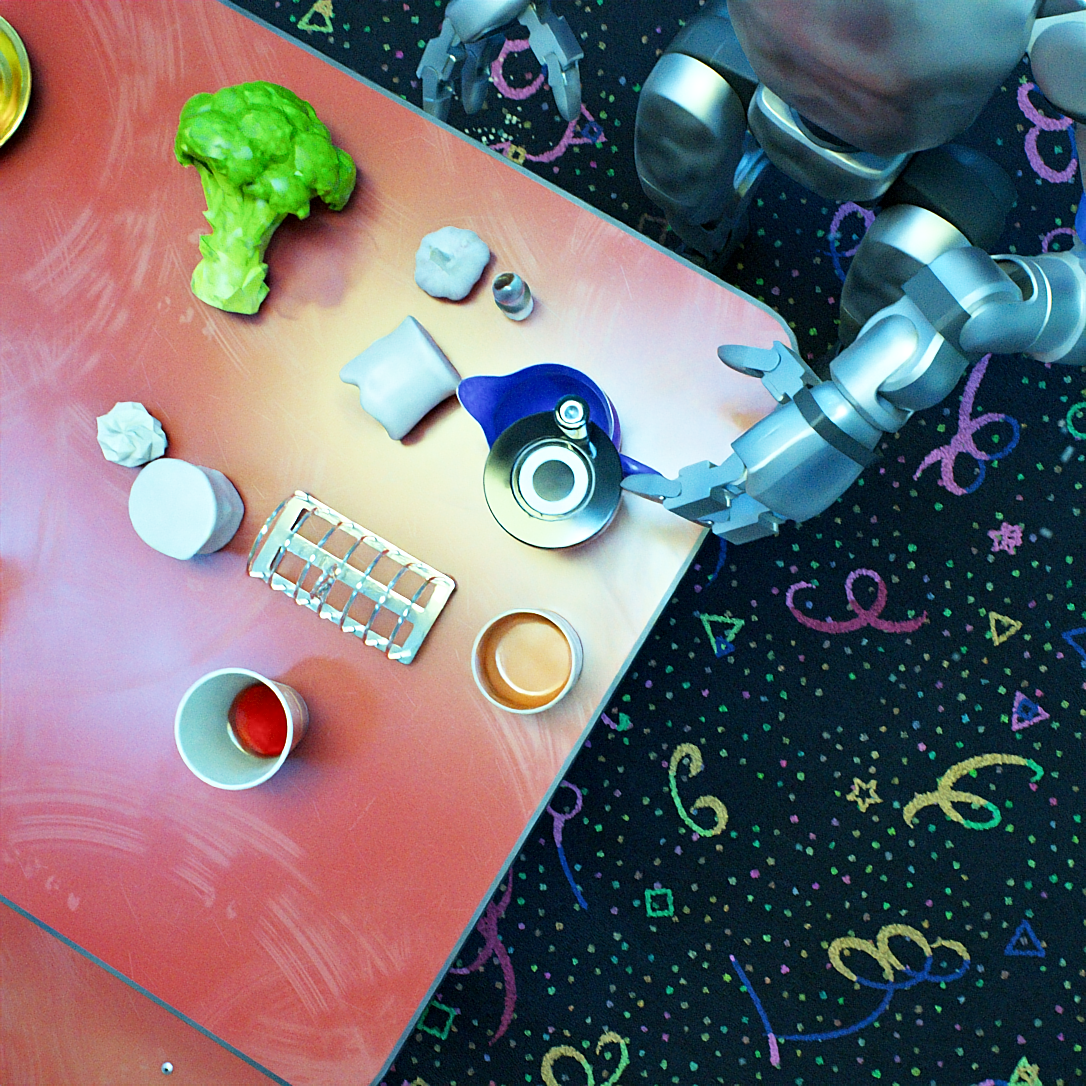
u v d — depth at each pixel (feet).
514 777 3.903
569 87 3.968
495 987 6.326
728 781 6.240
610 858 6.286
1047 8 2.622
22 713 4.055
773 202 6.281
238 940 3.973
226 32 4.041
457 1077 6.334
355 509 3.968
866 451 3.017
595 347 3.908
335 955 3.943
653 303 3.894
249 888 3.973
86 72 4.082
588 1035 6.277
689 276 3.886
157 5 4.064
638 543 3.882
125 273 4.055
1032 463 6.137
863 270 4.157
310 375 3.991
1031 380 6.146
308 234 4.001
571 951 6.294
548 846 6.316
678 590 6.283
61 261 4.076
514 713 3.907
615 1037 6.264
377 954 3.931
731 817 6.235
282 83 4.020
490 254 3.945
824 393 2.970
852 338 5.267
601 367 3.905
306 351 3.994
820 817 6.194
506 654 3.910
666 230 6.328
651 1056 6.246
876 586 6.193
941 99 2.900
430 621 3.880
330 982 3.942
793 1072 6.180
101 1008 4.991
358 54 6.496
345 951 3.940
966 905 6.121
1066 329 2.940
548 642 3.898
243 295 3.860
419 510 3.949
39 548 4.062
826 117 3.385
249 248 3.775
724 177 4.396
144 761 4.014
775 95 3.792
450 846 3.916
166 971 3.992
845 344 5.530
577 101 4.016
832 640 6.208
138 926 4.004
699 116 4.026
